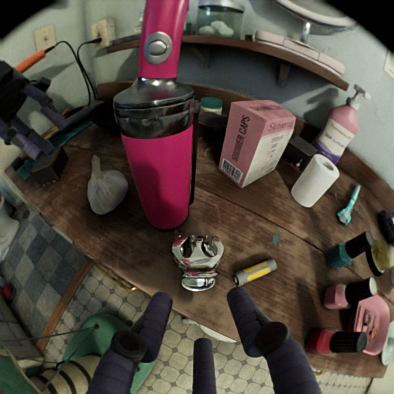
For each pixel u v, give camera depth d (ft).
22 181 0.790
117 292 3.163
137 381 2.006
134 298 3.134
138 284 0.554
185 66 0.914
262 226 0.668
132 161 0.352
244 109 0.459
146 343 0.193
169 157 0.336
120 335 0.182
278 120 0.456
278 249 0.626
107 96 1.340
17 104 0.277
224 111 1.153
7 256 3.266
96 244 0.610
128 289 0.875
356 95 0.373
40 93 0.289
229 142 0.627
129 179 0.757
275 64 0.622
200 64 0.859
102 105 0.934
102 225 0.646
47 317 2.755
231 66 0.789
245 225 0.666
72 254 3.452
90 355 1.971
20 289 2.927
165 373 2.526
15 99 0.238
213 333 1.626
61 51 0.554
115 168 0.793
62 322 2.765
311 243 0.645
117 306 3.042
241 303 0.267
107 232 0.633
